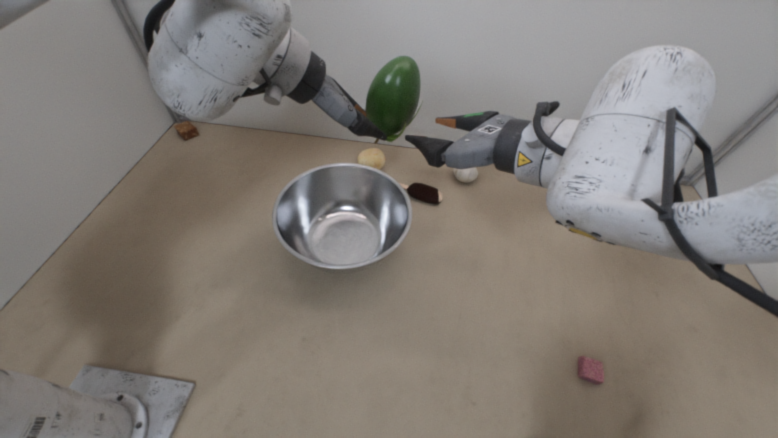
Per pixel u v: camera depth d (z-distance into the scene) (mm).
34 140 588
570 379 540
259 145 885
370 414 496
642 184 215
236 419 484
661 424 504
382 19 668
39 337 545
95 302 588
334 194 732
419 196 763
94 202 720
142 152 833
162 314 579
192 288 613
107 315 574
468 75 731
